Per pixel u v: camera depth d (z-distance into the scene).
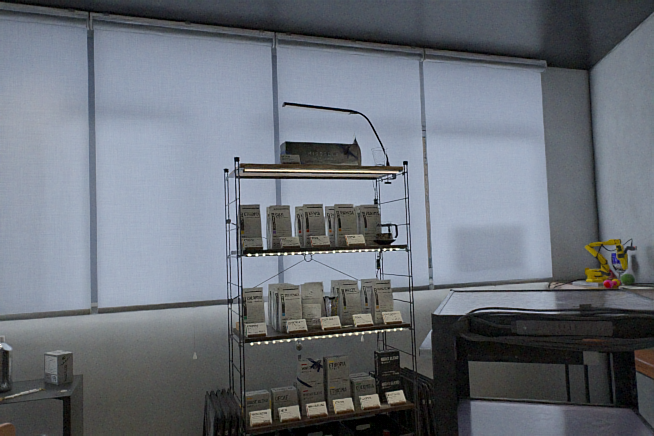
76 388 2.106
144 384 2.523
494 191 3.192
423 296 3.062
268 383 2.724
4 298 2.291
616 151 3.207
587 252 3.495
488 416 1.641
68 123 2.420
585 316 1.141
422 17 2.643
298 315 2.403
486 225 3.157
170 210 2.547
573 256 3.453
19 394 1.989
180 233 2.556
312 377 2.410
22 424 2.345
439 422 1.221
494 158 3.207
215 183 2.628
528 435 1.471
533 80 3.345
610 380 2.819
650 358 2.129
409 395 2.568
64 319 2.426
